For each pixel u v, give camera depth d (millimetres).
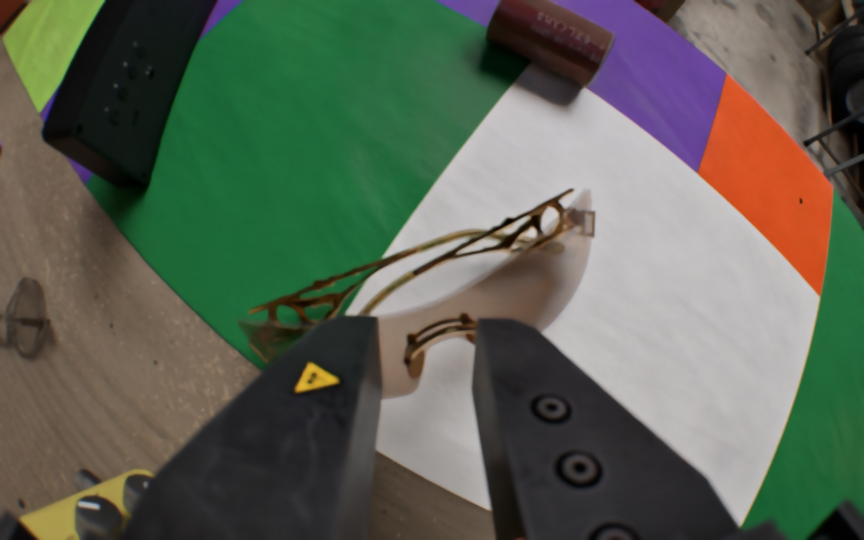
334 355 75
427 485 139
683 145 199
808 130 1477
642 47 210
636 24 214
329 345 79
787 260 202
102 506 60
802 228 213
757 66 1474
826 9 1703
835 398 194
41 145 117
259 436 51
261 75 157
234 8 160
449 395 148
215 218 140
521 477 52
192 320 131
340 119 161
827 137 1388
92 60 79
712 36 1430
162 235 132
